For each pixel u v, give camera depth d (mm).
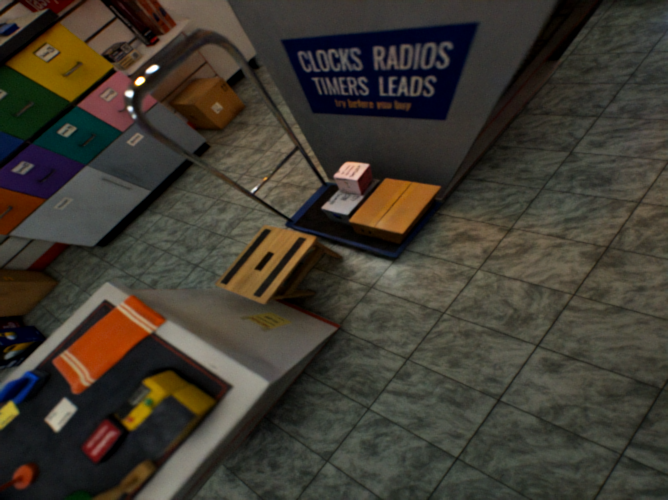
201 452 345
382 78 454
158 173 1456
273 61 502
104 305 512
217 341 433
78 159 1135
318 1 357
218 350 403
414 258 965
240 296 856
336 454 783
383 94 492
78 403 434
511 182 978
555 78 1114
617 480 604
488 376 755
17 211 1089
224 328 531
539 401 700
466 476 681
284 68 511
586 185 896
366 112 562
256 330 582
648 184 842
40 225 1184
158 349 432
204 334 444
